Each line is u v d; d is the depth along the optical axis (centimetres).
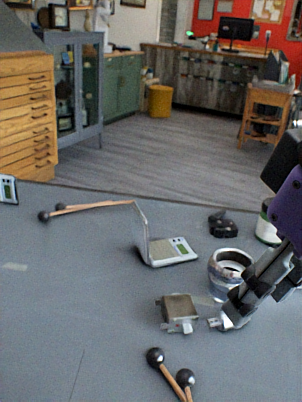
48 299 55.3
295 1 603.2
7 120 229.0
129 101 473.4
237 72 494.1
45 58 242.9
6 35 226.4
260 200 288.7
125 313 54.1
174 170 330.4
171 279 62.0
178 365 46.5
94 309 54.3
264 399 43.0
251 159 375.4
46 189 88.7
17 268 61.2
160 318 53.7
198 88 529.9
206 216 83.0
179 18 662.1
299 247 17.4
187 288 60.3
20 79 229.1
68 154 345.6
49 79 253.2
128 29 500.5
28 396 40.9
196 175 324.1
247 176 332.2
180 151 379.1
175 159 356.4
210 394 43.1
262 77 484.2
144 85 499.9
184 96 544.5
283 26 630.1
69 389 42.2
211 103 530.7
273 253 19.6
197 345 49.7
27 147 252.6
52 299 55.4
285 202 17.4
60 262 63.7
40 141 257.0
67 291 57.2
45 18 348.8
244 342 50.8
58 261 63.9
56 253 65.9
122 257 66.5
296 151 18.0
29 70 233.6
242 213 85.8
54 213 76.1
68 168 315.2
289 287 25.3
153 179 308.4
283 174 19.1
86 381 43.4
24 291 56.4
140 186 293.8
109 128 433.9
